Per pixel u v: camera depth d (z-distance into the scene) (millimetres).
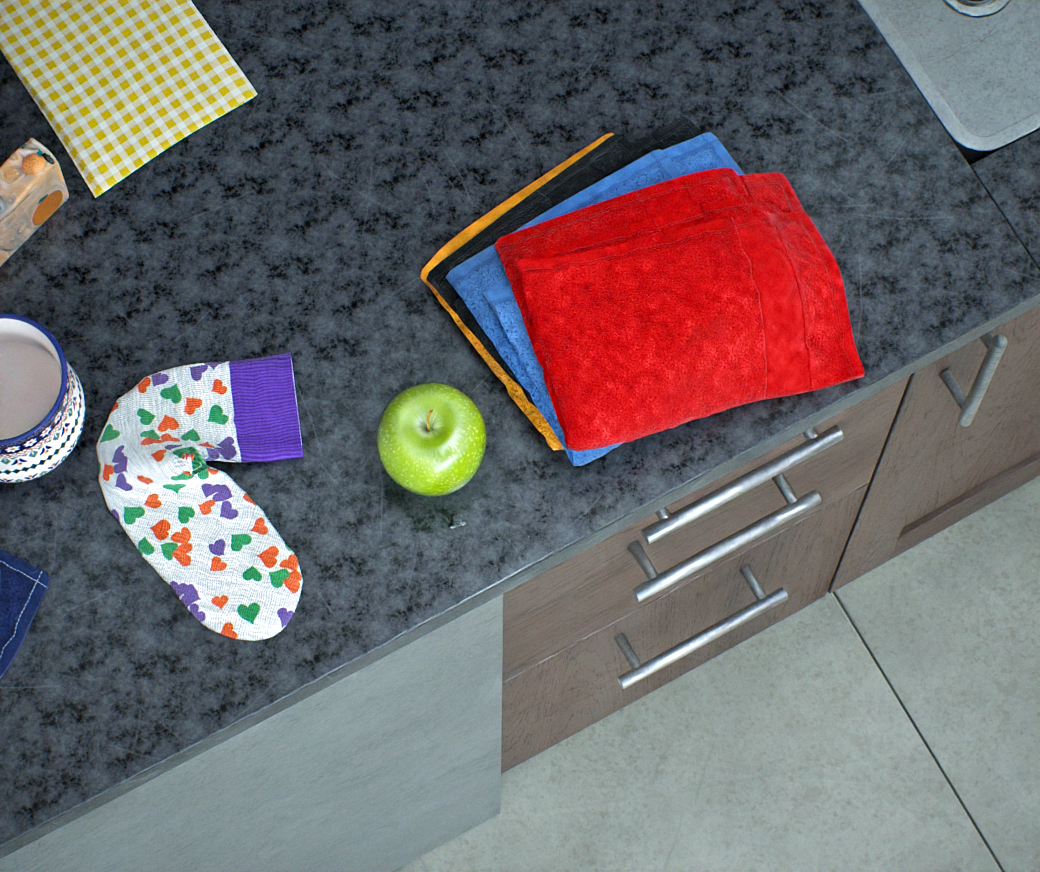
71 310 1930
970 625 2808
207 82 1989
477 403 1906
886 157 1973
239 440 1886
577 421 1833
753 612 2401
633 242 1878
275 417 1894
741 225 1885
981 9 2194
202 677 1837
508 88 1991
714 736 2767
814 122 1982
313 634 1848
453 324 1926
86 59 1997
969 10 2193
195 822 2108
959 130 1983
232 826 2178
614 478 1887
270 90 1990
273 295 1934
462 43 2004
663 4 2016
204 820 2116
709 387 1867
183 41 2001
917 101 1989
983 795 2745
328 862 2474
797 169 1969
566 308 1861
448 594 1858
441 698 2163
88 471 1888
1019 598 2818
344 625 1850
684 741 2765
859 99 1989
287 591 1850
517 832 2733
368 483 1886
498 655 2138
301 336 1923
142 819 2021
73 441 1855
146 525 1866
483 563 1866
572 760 2758
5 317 1825
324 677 1840
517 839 2730
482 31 2007
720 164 1946
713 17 2012
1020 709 2776
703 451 1894
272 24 2009
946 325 1927
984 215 1957
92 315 1929
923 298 1934
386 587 1860
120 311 1930
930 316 1930
